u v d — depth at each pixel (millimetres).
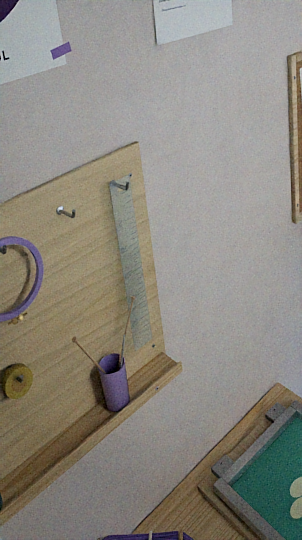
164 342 1290
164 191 1198
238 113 1328
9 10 877
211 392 1460
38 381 1026
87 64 1000
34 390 1023
